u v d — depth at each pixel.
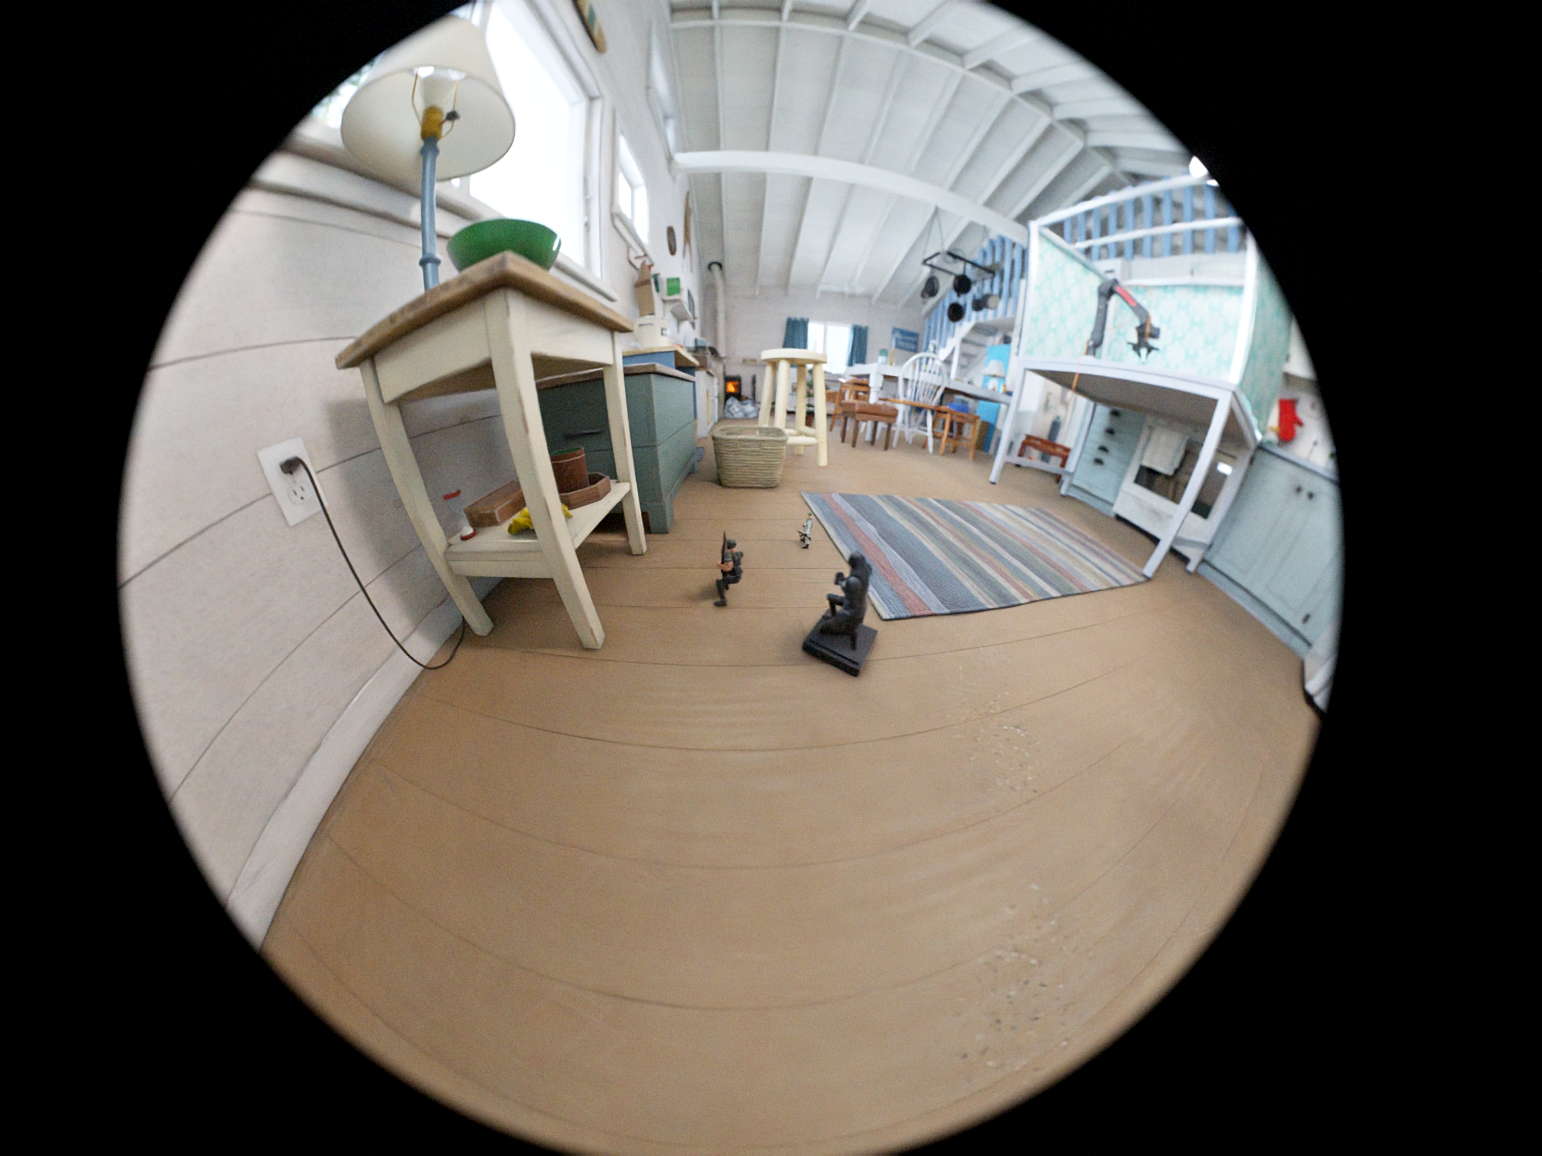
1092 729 0.245
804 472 1.405
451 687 0.358
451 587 0.395
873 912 0.156
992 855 0.169
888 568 0.661
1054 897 0.100
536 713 0.349
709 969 0.123
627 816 0.250
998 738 0.288
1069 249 0.587
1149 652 0.316
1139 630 0.379
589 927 0.144
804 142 1.585
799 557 0.716
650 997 0.096
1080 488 1.525
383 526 0.311
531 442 0.274
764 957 0.133
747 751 0.324
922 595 0.568
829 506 0.997
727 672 0.432
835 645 0.440
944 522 0.912
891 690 0.387
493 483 0.593
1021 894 0.121
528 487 0.301
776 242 3.410
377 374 0.201
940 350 4.012
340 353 0.148
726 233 3.247
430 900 0.112
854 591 0.372
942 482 1.414
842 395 4.114
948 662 0.418
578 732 0.333
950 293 3.280
